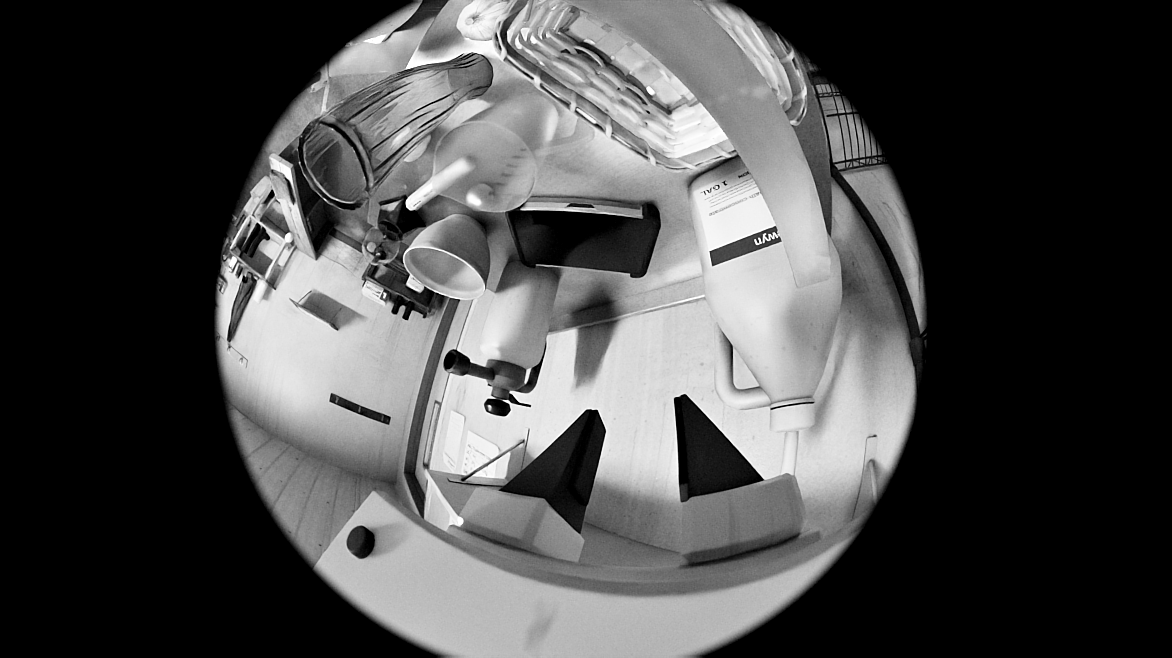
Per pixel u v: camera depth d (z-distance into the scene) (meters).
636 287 0.502
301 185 0.768
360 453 1.595
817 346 0.117
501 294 0.451
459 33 0.094
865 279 0.172
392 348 2.143
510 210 0.314
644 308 0.496
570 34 0.105
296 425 1.098
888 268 0.125
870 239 0.160
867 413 0.126
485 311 1.273
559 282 0.539
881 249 0.127
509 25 0.060
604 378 0.531
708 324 0.402
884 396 0.105
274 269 1.069
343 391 1.637
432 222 0.399
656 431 0.392
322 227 1.502
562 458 0.053
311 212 1.036
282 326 1.161
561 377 0.633
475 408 0.925
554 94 0.112
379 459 1.734
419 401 1.866
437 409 1.733
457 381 1.200
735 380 0.327
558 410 0.590
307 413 1.248
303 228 1.007
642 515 0.327
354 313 1.864
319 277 1.557
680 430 0.051
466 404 1.006
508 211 0.316
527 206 0.315
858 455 0.112
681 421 0.053
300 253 1.349
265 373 0.903
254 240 0.675
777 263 0.137
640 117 0.150
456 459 0.887
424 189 0.293
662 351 0.454
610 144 0.233
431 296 2.504
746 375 0.316
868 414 0.123
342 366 1.682
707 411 0.342
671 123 0.159
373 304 2.041
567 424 0.550
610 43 0.113
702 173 0.235
